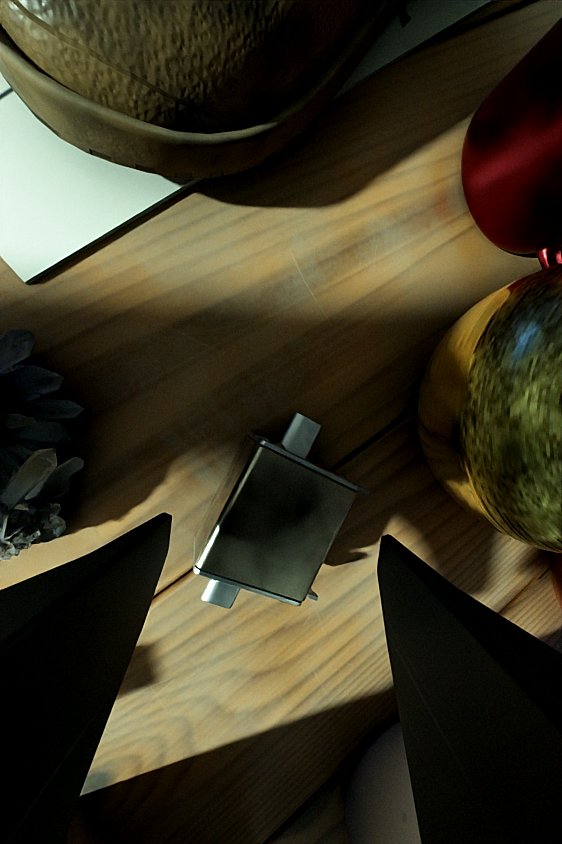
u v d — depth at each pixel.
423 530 0.167
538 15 0.158
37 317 0.108
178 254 0.119
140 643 0.129
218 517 0.106
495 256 0.164
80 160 0.103
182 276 0.120
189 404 0.126
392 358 0.151
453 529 0.173
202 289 0.123
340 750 0.165
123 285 0.115
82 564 0.058
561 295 0.094
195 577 0.133
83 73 0.075
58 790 0.052
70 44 0.071
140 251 0.115
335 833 0.169
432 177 0.149
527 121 0.119
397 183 0.144
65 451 0.114
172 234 0.118
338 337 0.142
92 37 0.070
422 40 0.138
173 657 0.133
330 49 0.101
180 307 0.121
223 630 0.139
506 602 0.192
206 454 0.129
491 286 0.165
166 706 0.134
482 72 0.151
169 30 0.074
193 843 0.144
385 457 0.156
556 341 0.090
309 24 0.088
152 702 0.133
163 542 0.086
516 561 0.191
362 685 0.165
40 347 0.109
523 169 0.126
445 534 0.172
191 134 0.089
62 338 0.111
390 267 0.147
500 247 0.161
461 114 0.150
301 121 0.109
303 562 0.115
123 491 0.121
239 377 0.130
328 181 0.134
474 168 0.142
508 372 0.095
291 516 0.112
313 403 0.141
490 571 0.185
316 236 0.135
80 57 0.072
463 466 0.110
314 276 0.136
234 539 0.106
